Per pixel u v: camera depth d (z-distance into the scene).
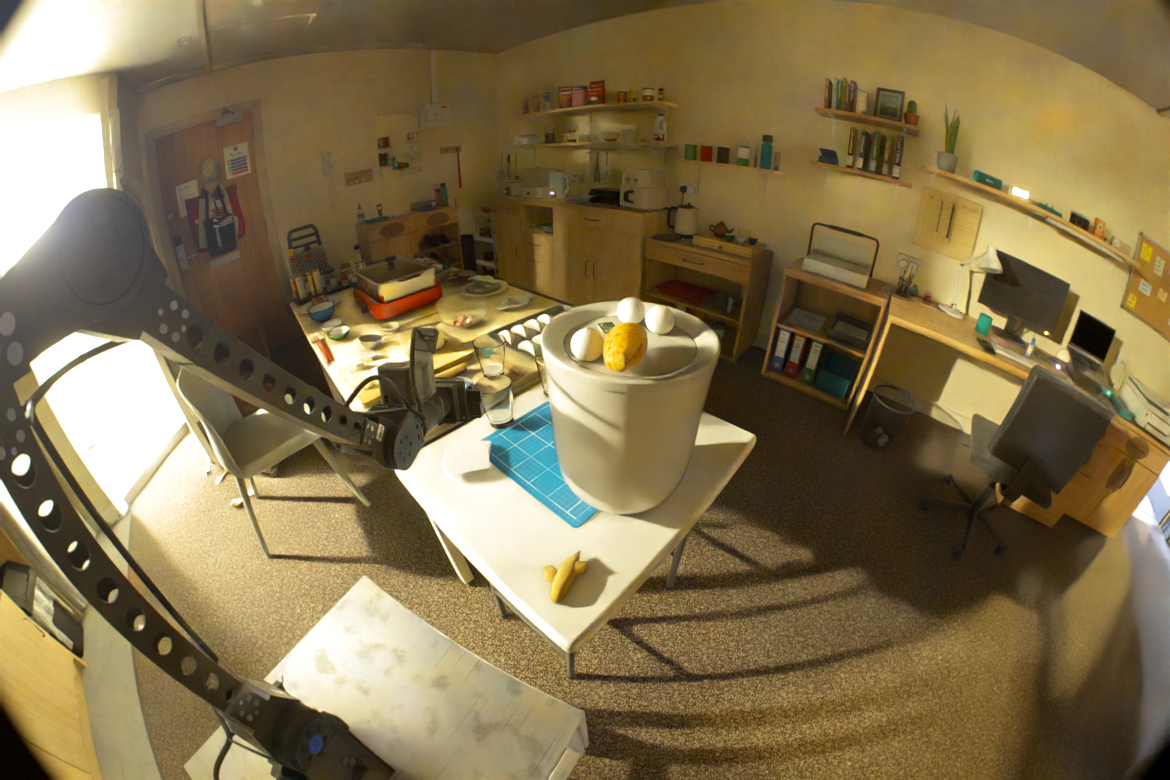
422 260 1.887
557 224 2.954
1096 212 0.746
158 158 1.297
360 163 2.679
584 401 0.470
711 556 1.293
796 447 1.786
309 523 1.301
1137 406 0.637
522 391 1.426
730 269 2.169
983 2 0.582
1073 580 0.713
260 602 0.934
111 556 0.750
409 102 2.733
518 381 0.962
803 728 0.701
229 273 2.149
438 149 3.175
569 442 0.536
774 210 2.218
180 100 1.224
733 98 2.030
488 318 1.282
